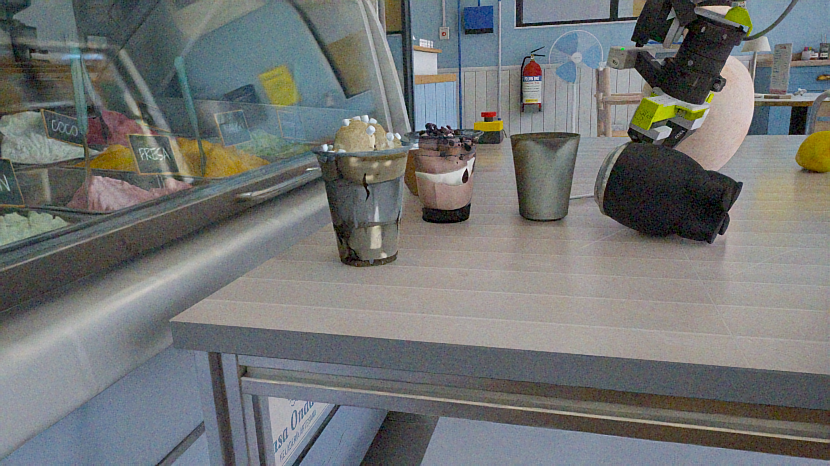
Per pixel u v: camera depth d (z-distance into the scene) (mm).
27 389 417
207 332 453
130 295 523
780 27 4531
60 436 499
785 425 375
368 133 546
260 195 783
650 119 704
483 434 1128
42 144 1195
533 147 685
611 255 578
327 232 708
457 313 452
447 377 420
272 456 526
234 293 514
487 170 1118
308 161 1038
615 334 405
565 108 5069
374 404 442
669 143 823
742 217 702
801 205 749
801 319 417
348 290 510
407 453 1460
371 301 483
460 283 516
